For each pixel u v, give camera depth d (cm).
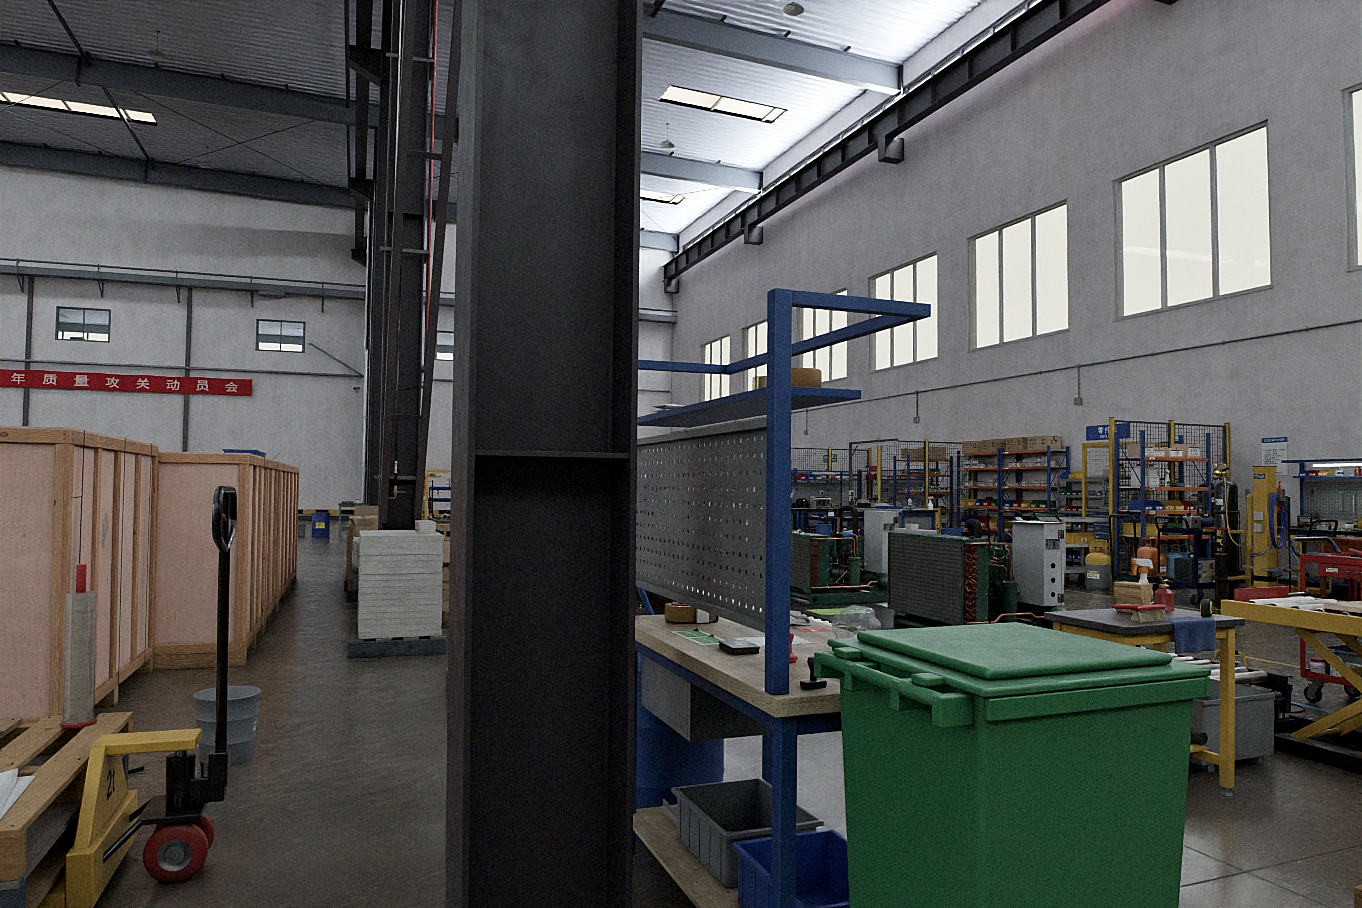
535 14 212.8
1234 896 262.2
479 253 206.7
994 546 604.3
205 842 268.0
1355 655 492.4
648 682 280.6
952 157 1813.0
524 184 210.8
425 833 308.5
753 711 197.3
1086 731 142.3
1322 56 1099.2
